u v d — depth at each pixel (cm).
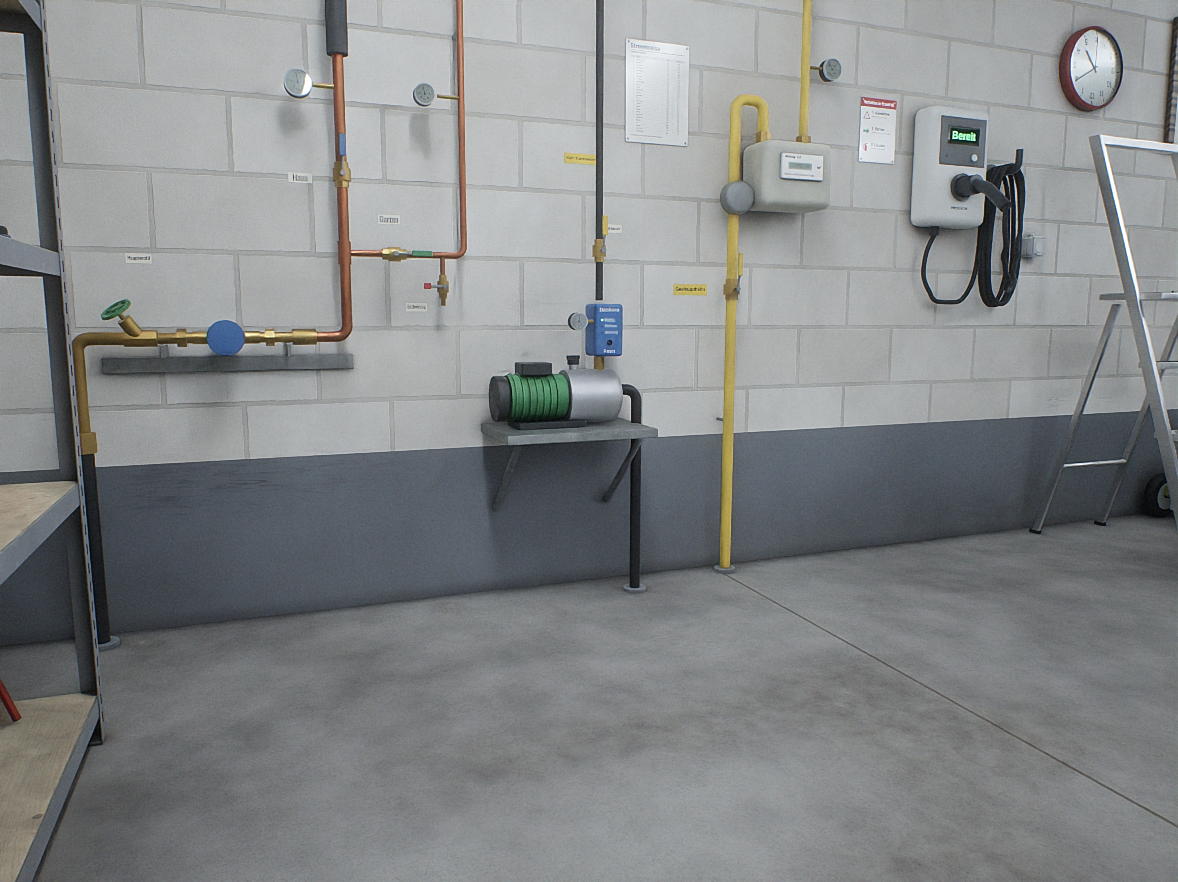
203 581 228.7
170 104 210.7
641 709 180.5
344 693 187.8
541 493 260.6
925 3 286.8
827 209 283.7
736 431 282.6
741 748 164.1
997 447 325.7
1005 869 127.4
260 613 235.3
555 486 261.9
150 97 208.9
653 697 186.3
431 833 136.7
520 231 247.2
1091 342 336.5
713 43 260.9
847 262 289.5
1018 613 239.0
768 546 293.5
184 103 211.8
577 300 256.3
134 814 141.2
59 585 216.2
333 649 212.7
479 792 148.7
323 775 153.9
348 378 235.3
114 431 216.1
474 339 246.6
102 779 151.9
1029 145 311.5
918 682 194.1
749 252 275.3
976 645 215.7
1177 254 347.7
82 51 202.4
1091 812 142.1
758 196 258.7
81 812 141.6
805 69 264.5
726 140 266.9
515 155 243.6
